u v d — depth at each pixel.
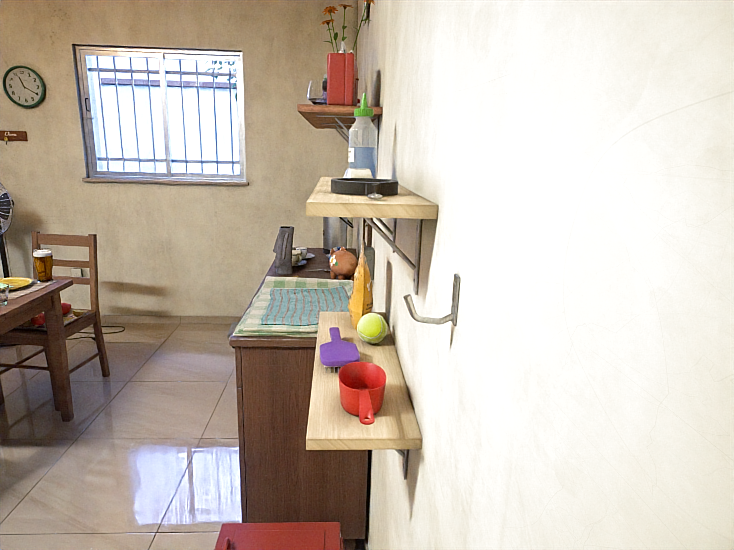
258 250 3.811
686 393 0.177
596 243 0.240
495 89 0.398
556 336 0.281
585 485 0.247
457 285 0.502
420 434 0.705
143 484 2.057
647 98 0.202
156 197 3.672
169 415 2.586
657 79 0.196
